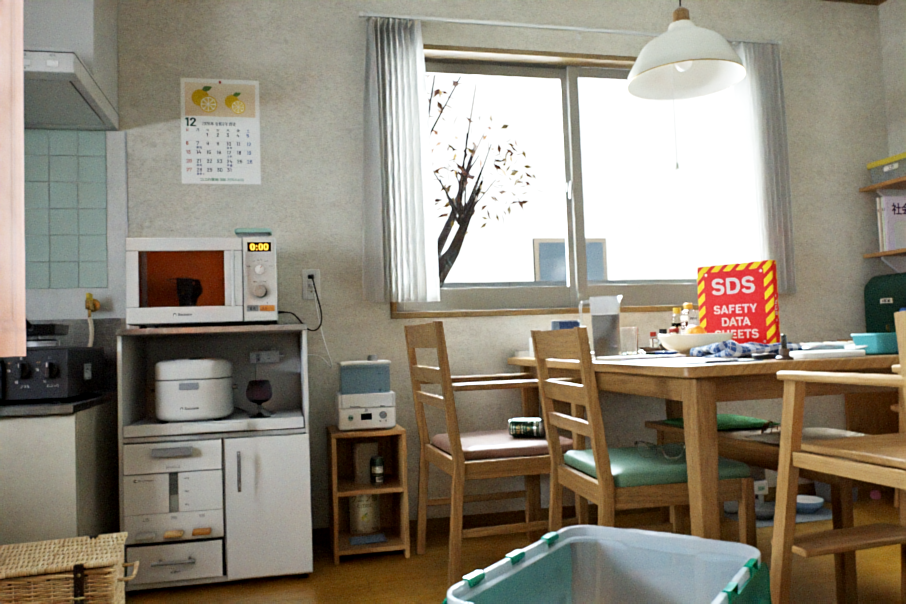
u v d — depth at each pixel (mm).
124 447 2284
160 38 2808
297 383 2828
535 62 3213
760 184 3233
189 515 2316
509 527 2255
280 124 2892
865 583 2166
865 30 3548
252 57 2882
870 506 3095
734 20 3384
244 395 2782
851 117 3500
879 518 2895
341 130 2945
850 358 1762
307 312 2875
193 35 2836
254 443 2372
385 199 2910
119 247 2731
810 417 3356
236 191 2840
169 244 2379
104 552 1633
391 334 2944
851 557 1965
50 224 2677
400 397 2938
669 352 2152
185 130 2806
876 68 3549
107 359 2680
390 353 2939
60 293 2676
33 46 2362
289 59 2914
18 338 221
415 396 2670
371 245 2846
